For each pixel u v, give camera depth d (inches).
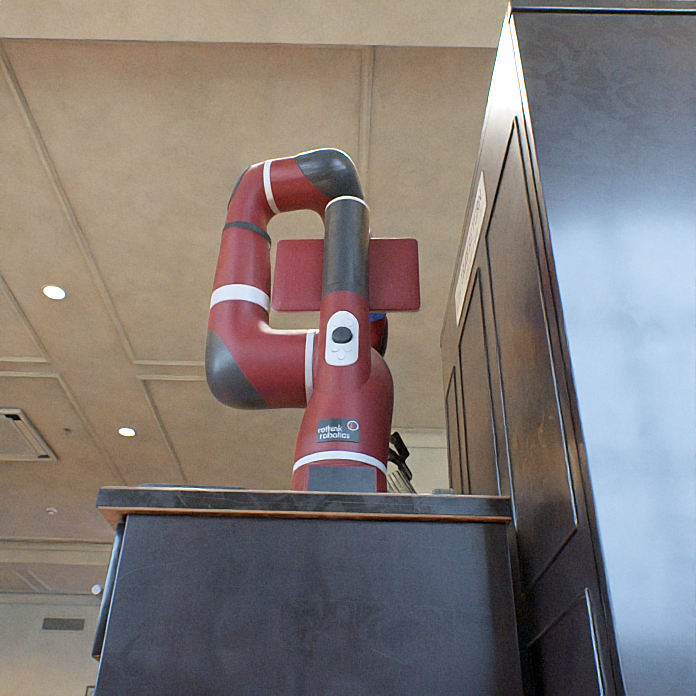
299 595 33.98
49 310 183.57
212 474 264.93
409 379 206.95
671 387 29.49
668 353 30.37
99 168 143.80
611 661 24.64
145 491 36.12
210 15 106.86
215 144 138.10
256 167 57.16
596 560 26.49
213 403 221.21
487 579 34.42
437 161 140.25
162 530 35.60
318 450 41.24
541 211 35.28
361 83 125.84
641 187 35.49
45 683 382.59
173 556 34.92
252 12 106.31
